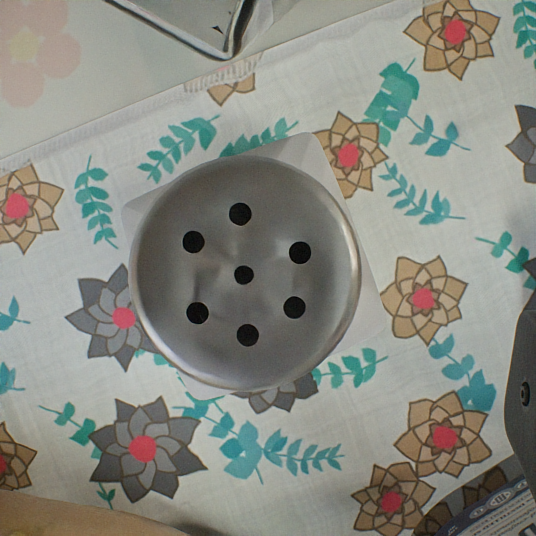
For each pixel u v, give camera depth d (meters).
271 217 0.143
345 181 0.239
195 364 0.144
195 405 0.242
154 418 0.242
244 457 0.242
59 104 0.240
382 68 0.238
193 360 0.144
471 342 0.240
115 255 0.240
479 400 0.241
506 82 0.237
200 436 0.242
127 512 0.222
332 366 0.241
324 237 0.143
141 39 0.239
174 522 0.243
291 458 0.242
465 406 0.241
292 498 0.242
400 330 0.240
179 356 0.144
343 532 0.243
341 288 0.144
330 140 0.239
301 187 0.143
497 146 0.238
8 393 0.242
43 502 0.214
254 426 0.242
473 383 0.241
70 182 0.240
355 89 0.238
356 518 0.242
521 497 0.206
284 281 0.144
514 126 0.238
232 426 0.242
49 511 0.211
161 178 0.239
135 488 0.243
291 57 0.238
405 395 0.241
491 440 0.241
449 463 0.242
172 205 0.143
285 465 0.242
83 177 0.240
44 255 0.240
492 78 0.237
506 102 0.238
